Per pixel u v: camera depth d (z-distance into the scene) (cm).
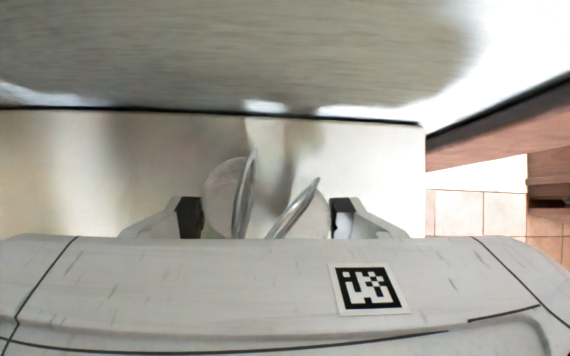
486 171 105.3
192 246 9.2
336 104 15.6
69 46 9.9
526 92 11.8
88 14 8.0
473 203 104.1
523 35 7.8
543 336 6.2
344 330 6.6
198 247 9.1
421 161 17.4
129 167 17.0
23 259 8.0
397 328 6.7
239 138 17.3
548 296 7.2
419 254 9.1
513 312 6.9
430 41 8.9
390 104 15.1
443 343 6.5
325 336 6.6
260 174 17.1
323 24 8.5
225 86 13.8
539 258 8.6
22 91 14.6
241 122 17.3
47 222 16.6
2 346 5.4
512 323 6.9
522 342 6.3
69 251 8.6
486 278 8.1
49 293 7.0
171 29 9.0
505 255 9.0
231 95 15.0
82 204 16.7
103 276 7.8
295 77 12.4
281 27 8.7
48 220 16.6
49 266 7.9
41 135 17.0
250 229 16.8
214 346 6.4
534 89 11.4
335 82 12.7
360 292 7.6
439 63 10.2
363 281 8.0
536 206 104.6
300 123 17.4
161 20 8.5
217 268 8.3
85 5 7.5
